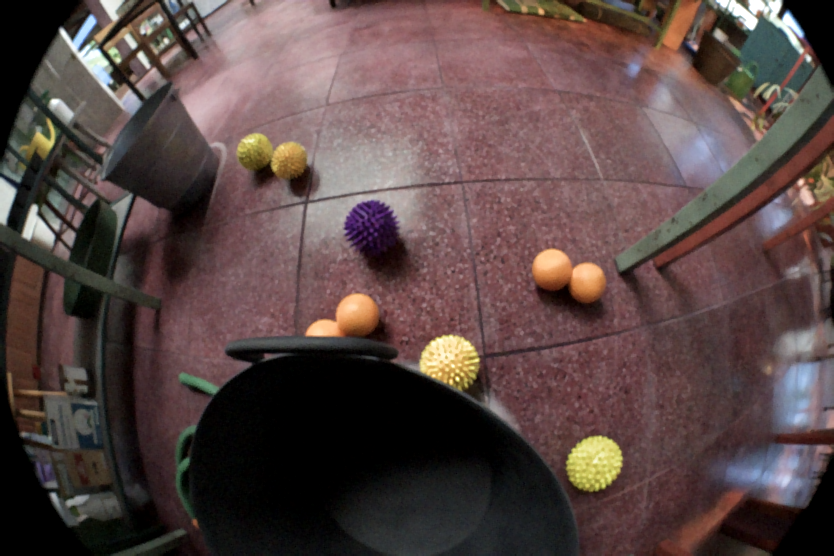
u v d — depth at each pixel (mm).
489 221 454
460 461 339
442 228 454
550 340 389
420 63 616
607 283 409
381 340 405
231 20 1244
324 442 354
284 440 281
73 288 319
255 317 425
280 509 236
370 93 582
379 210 378
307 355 173
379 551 285
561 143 503
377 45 673
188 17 1065
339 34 736
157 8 687
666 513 249
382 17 765
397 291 426
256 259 459
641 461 305
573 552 113
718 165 488
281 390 227
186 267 469
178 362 402
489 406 368
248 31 962
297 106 594
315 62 671
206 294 445
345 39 713
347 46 690
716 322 362
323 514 299
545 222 448
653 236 306
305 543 226
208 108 677
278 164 452
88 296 294
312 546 230
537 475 160
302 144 542
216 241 481
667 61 689
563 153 495
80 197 435
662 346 366
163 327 428
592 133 513
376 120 546
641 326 382
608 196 462
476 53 626
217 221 498
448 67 603
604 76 596
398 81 591
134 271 485
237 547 140
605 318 392
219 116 641
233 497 179
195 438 152
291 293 435
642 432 323
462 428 355
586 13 740
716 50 477
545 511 163
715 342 350
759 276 374
